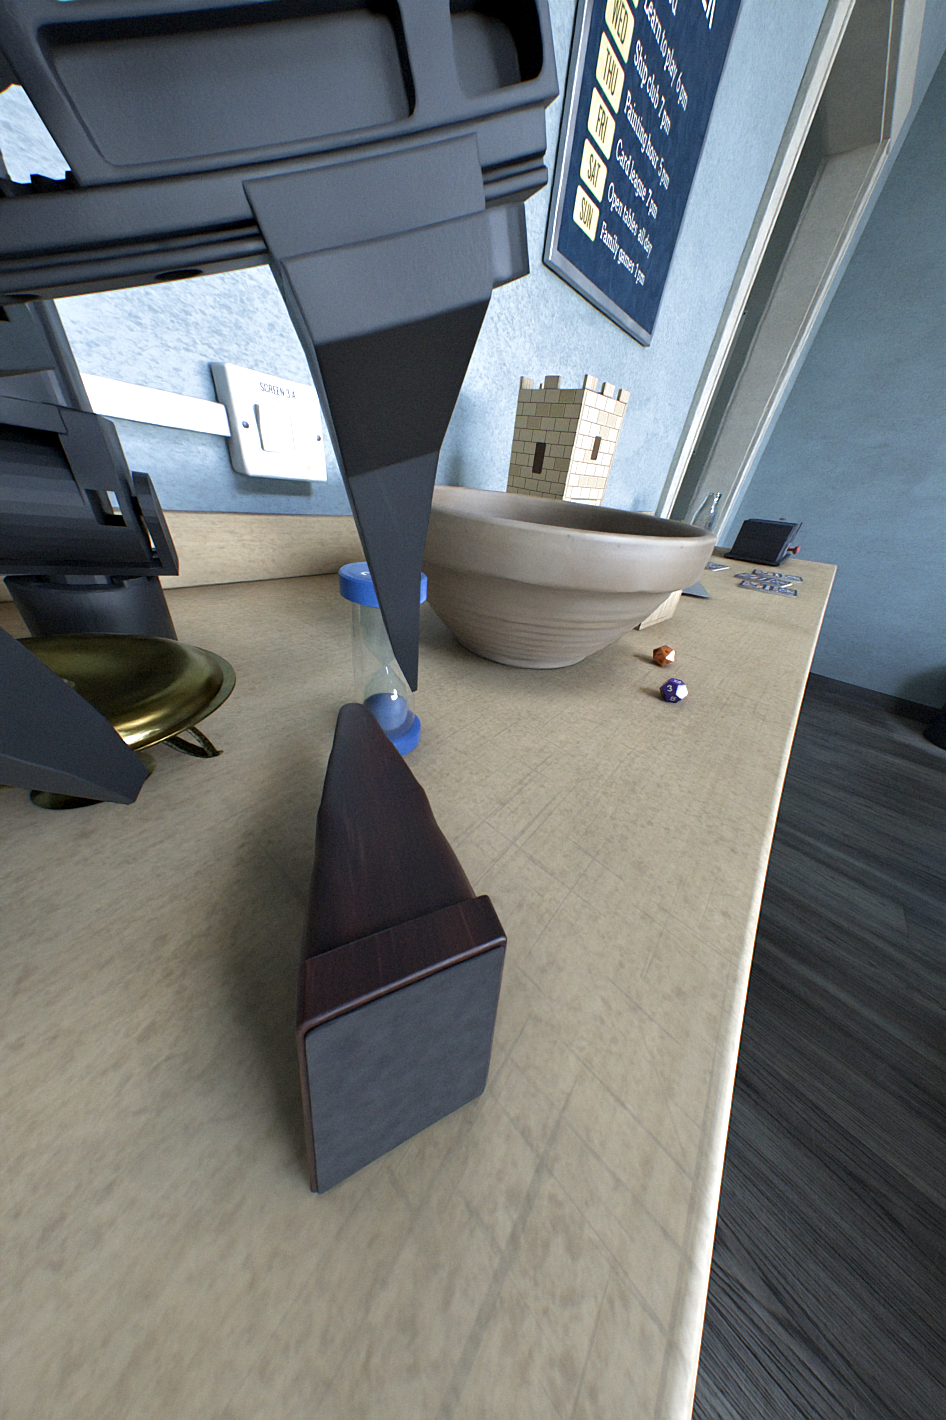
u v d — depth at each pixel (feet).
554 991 0.468
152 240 0.187
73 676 0.605
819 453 7.657
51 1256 0.314
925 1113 2.947
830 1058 3.095
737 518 8.605
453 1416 0.283
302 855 0.571
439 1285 0.316
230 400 1.276
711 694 1.183
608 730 0.943
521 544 0.789
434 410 0.201
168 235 0.187
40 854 0.545
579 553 0.791
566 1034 0.438
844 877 4.493
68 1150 0.351
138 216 0.181
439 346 0.172
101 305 1.112
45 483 0.665
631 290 2.712
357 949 0.296
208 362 1.289
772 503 8.217
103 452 0.678
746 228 3.736
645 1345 0.311
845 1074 3.035
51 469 0.669
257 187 0.168
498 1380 0.293
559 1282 0.324
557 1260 0.330
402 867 0.374
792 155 3.726
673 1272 0.335
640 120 2.241
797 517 8.066
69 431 0.655
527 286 2.111
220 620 1.199
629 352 3.061
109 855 0.550
